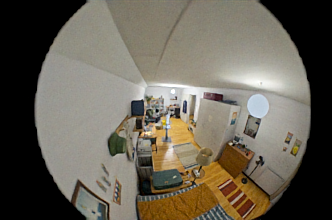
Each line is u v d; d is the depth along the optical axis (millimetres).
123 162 794
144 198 694
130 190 658
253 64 367
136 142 1980
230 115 1783
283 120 538
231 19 108
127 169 862
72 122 166
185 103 5433
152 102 6113
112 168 478
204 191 845
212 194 742
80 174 109
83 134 242
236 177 1303
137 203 555
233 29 160
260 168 844
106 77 505
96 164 284
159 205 603
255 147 1246
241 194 684
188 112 5446
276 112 759
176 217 397
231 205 522
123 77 926
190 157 2461
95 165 269
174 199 737
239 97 1920
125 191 512
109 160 476
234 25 133
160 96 6549
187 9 126
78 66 161
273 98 833
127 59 586
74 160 114
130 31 244
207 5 85
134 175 1114
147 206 547
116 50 356
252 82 825
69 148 110
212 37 282
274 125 794
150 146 1924
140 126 1774
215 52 440
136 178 1181
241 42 219
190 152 2724
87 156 227
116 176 489
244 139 1670
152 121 4664
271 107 908
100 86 435
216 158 2147
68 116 141
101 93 463
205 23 190
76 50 89
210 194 752
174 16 174
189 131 4437
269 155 733
